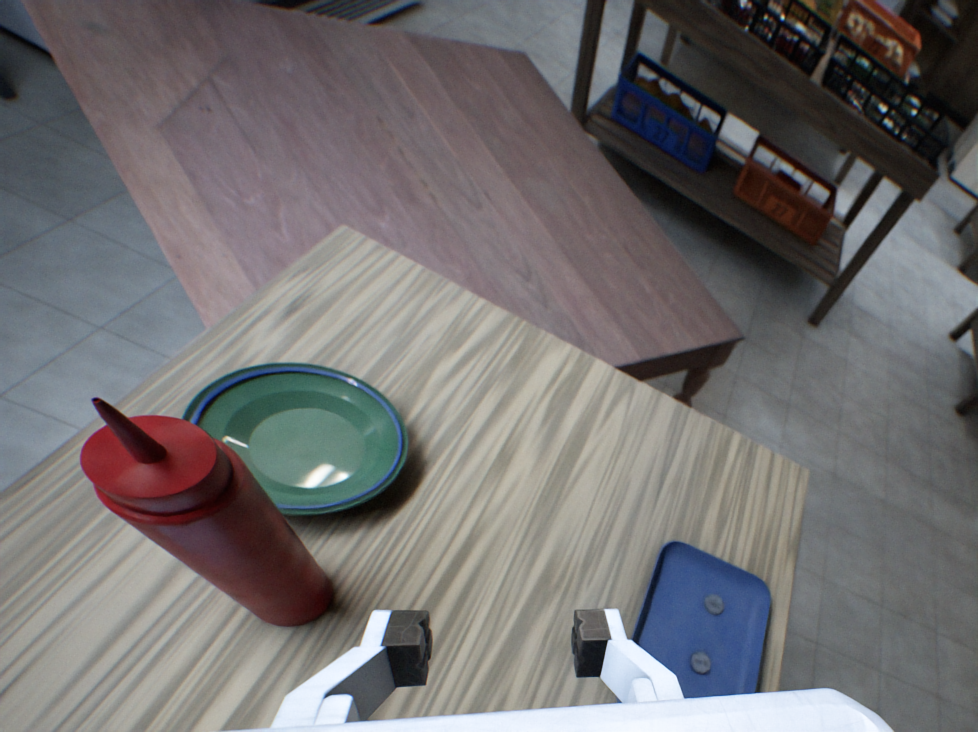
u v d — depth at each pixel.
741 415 2.008
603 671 0.144
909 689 1.749
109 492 0.188
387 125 1.282
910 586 1.975
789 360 2.300
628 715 0.105
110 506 0.197
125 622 0.310
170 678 0.307
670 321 1.394
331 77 1.273
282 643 0.337
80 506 0.325
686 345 1.377
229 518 0.220
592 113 2.167
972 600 2.091
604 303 1.320
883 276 3.068
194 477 0.200
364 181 1.172
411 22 2.247
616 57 2.893
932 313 3.121
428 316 0.496
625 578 0.459
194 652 0.317
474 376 0.487
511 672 0.386
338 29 1.359
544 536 0.445
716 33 1.692
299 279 0.457
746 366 2.155
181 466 0.199
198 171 1.007
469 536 0.418
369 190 1.166
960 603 2.052
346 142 1.201
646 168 2.126
